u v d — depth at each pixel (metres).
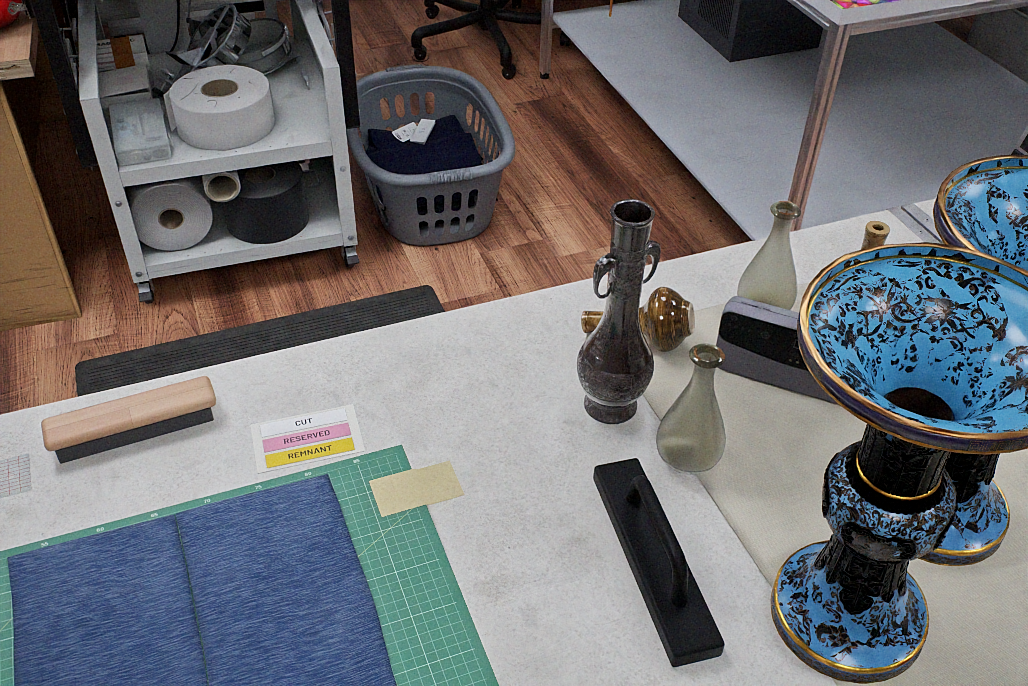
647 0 3.541
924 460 0.723
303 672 0.864
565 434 1.080
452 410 1.102
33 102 3.077
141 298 2.538
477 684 0.861
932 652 0.894
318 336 2.548
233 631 0.892
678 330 1.136
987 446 0.614
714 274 1.288
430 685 0.860
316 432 1.072
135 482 1.019
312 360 1.156
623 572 0.952
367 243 2.846
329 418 1.088
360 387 1.126
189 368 2.455
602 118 3.383
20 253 2.425
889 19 2.014
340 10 2.263
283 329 2.565
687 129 2.899
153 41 2.927
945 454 0.727
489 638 0.897
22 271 2.457
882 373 0.740
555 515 1.000
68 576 0.930
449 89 3.075
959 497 0.944
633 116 3.397
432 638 0.893
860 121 2.952
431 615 0.910
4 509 0.991
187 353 2.492
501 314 1.222
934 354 0.740
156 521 0.978
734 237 2.902
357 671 0.866
